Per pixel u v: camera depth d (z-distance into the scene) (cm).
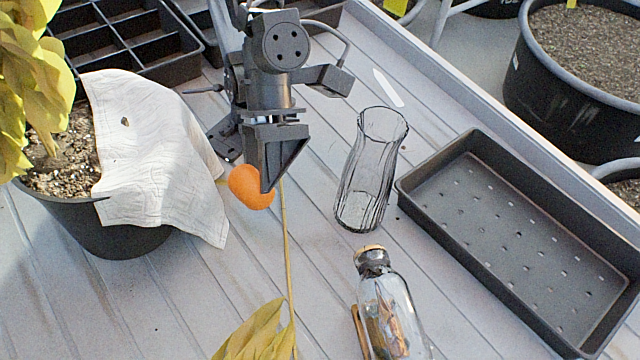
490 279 67.7
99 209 52.6
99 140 58.6
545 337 64.8
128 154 57.4
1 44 37.9
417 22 244.1
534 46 176.1
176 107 60.4
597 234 74.1
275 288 67.7
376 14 104.1
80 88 63.4
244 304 65.4
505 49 237.1
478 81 219.3
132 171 53.6
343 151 84.4
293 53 56.0
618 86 177.2
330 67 65.2
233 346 57.8
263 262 69.6
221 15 75.1
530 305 63.3
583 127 178.5
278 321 59.9
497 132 90.2
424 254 73.0
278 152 63.6
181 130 57.9
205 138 69.8
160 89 61.6
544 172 85.3
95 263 67.1
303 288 67.7
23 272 65.1
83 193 54.7
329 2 106.7
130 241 63.3
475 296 69.4
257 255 70.2
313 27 101.8
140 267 67.3
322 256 71.2
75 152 58.0
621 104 160.8
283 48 55.5
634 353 66.0
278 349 58.2
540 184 78.3
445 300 69.0
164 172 54.4
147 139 58.9
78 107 63.6
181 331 62.3
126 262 67.6
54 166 56.5
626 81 180.4
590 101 168.7
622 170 143.4
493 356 64.1
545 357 64.6
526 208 79.8
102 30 92.4
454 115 92.9
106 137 59.2
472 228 76.3
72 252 67.7
